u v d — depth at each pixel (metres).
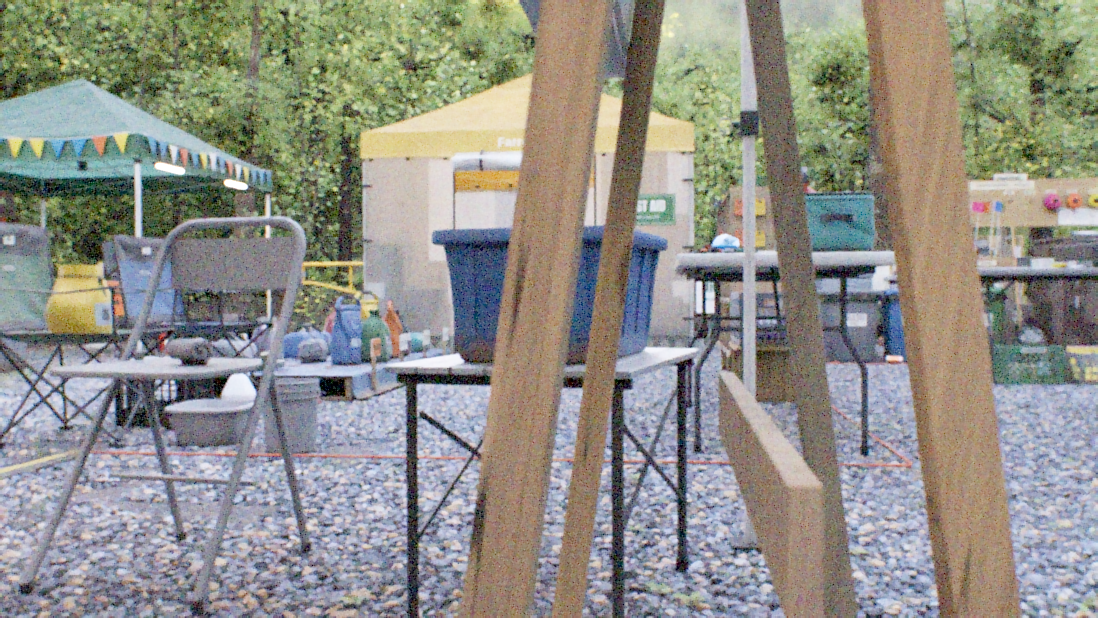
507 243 1.726
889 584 2.037
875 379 6.702
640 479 1.840
